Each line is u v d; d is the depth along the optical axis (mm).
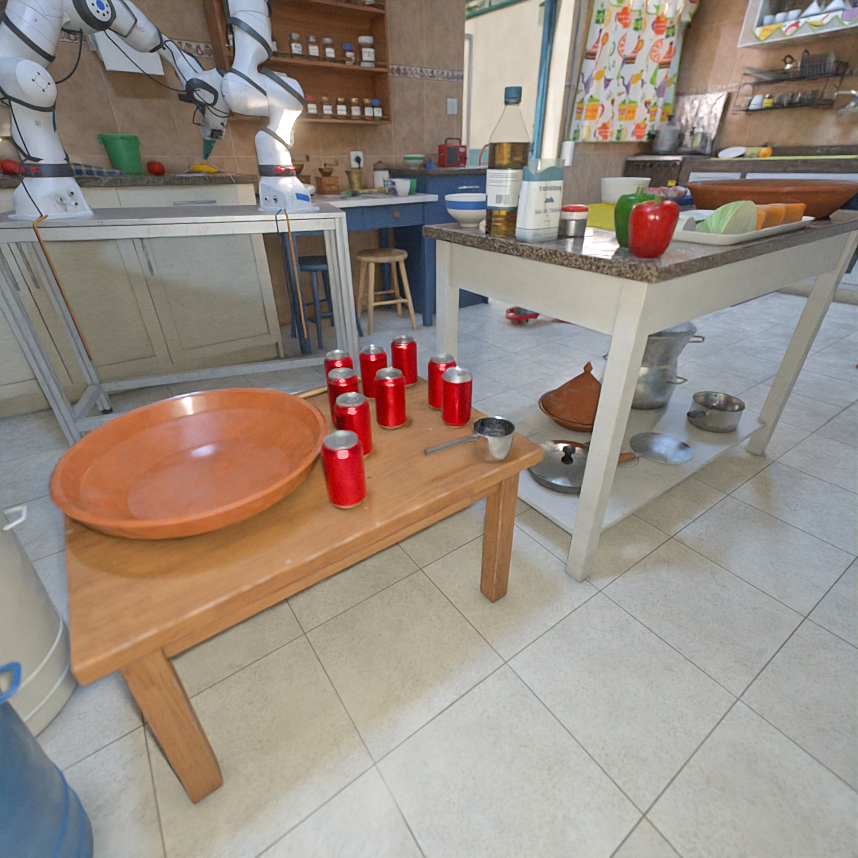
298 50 2382
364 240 3136
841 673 1010
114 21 1523
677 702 955
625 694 968
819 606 1155
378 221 2548
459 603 1161
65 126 2113
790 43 3525
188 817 800
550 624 1109
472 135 6357
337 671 1013
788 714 937
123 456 853
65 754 886
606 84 3786
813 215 1224
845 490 1541
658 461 1450
